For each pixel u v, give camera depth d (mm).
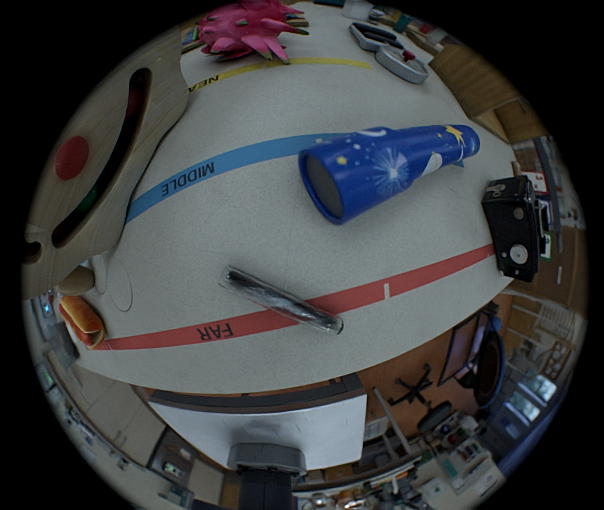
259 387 142
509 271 121
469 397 1757
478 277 142
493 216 111
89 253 58
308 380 144
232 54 55
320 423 190
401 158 63
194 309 119
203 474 1131
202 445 202
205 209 104
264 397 209
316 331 132
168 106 54
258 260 116
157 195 95
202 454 1384
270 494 105
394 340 143
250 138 95
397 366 1113
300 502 420
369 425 860
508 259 116
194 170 95
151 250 105
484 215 125
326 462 245
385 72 76
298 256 118
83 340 64
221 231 109
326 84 84
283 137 97
